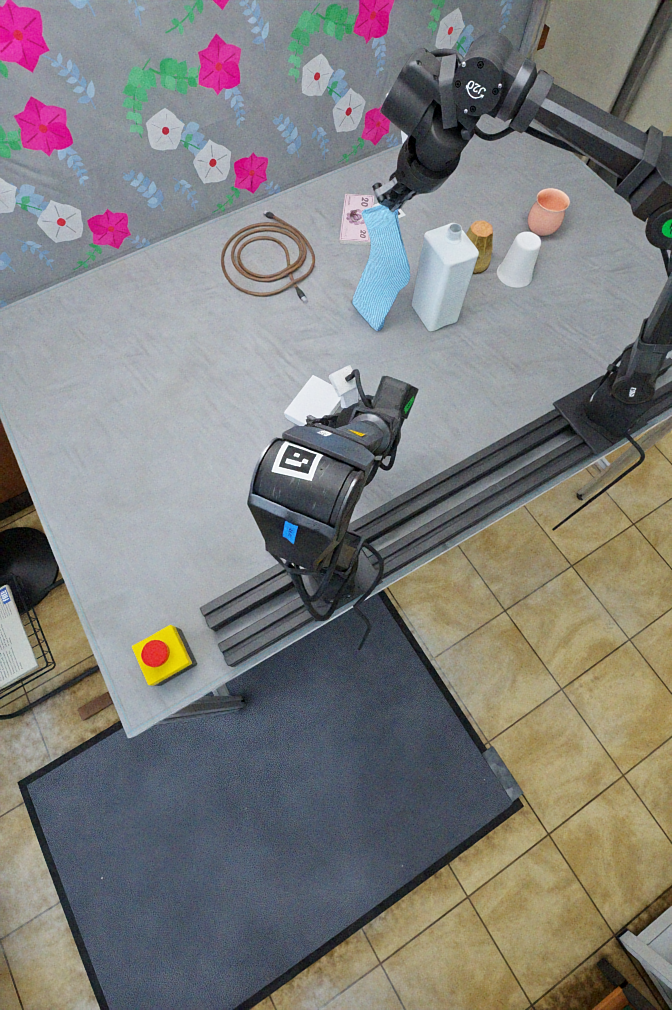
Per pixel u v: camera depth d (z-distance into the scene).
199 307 1.059
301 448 0.410
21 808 1.487
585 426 0.904
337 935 1.376
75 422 0.960
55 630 1.675
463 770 1.522
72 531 0.882
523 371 1.002
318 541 0.414
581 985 1.336
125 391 0.985
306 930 1.378
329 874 1.426
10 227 0.940
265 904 1.400
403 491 0.909
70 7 0.729
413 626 1.681
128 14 0.771
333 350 1.019
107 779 1.512
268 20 0.876
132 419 0.962
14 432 0.953
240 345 1.024
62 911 1.396
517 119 0.536
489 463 0.884
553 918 1.391
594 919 1.390
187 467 0.926
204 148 1.007
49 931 1.379
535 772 1.524
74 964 1.352
